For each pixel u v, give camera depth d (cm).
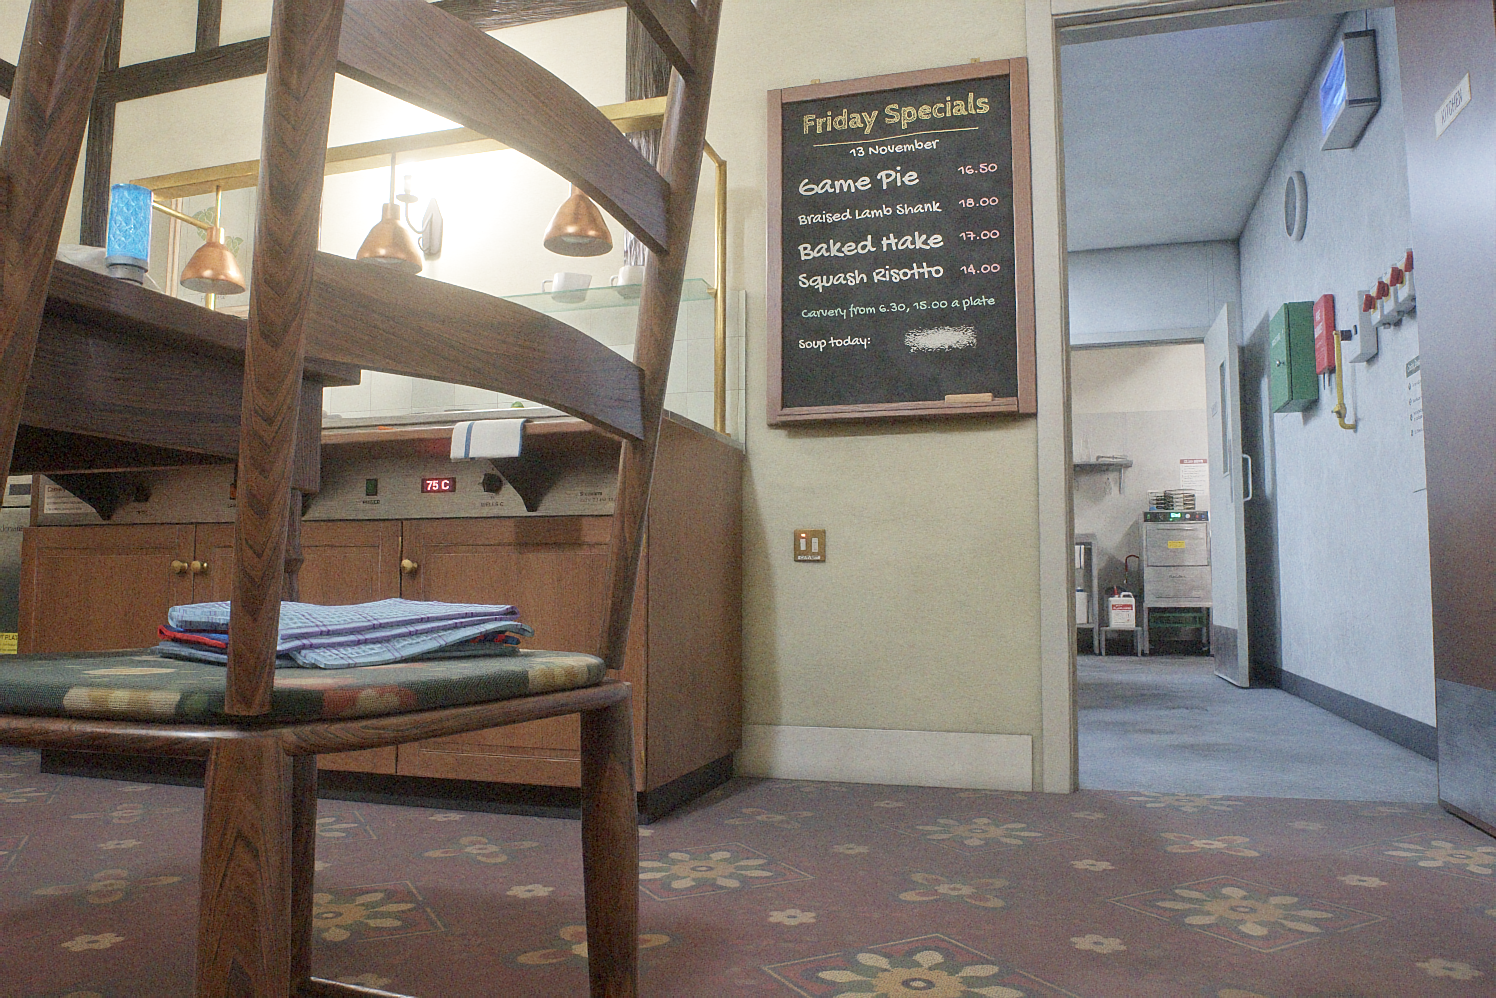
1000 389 270.1
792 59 295.4
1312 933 150.7
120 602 261.7
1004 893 173.3
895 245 281.1
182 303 85.8
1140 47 403.7
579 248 273.4
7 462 40.5
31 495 276.5
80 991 126.3
